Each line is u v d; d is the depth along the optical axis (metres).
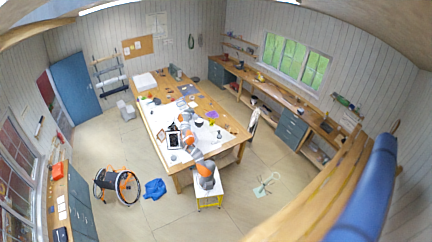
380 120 1.918
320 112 3.139
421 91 0.691
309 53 2.875
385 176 0.424
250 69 4.566
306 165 3.268
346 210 0.423
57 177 1.713
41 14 0.676
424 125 0.494
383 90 1.698
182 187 2.643
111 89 4.100
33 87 1.687
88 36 2.769
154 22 3.554
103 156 3.161
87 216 1.939
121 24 3.102
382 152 0.552
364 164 0.720
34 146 1.556
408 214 0.303
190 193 2.759
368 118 2.153
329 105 2.895
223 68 4.759
